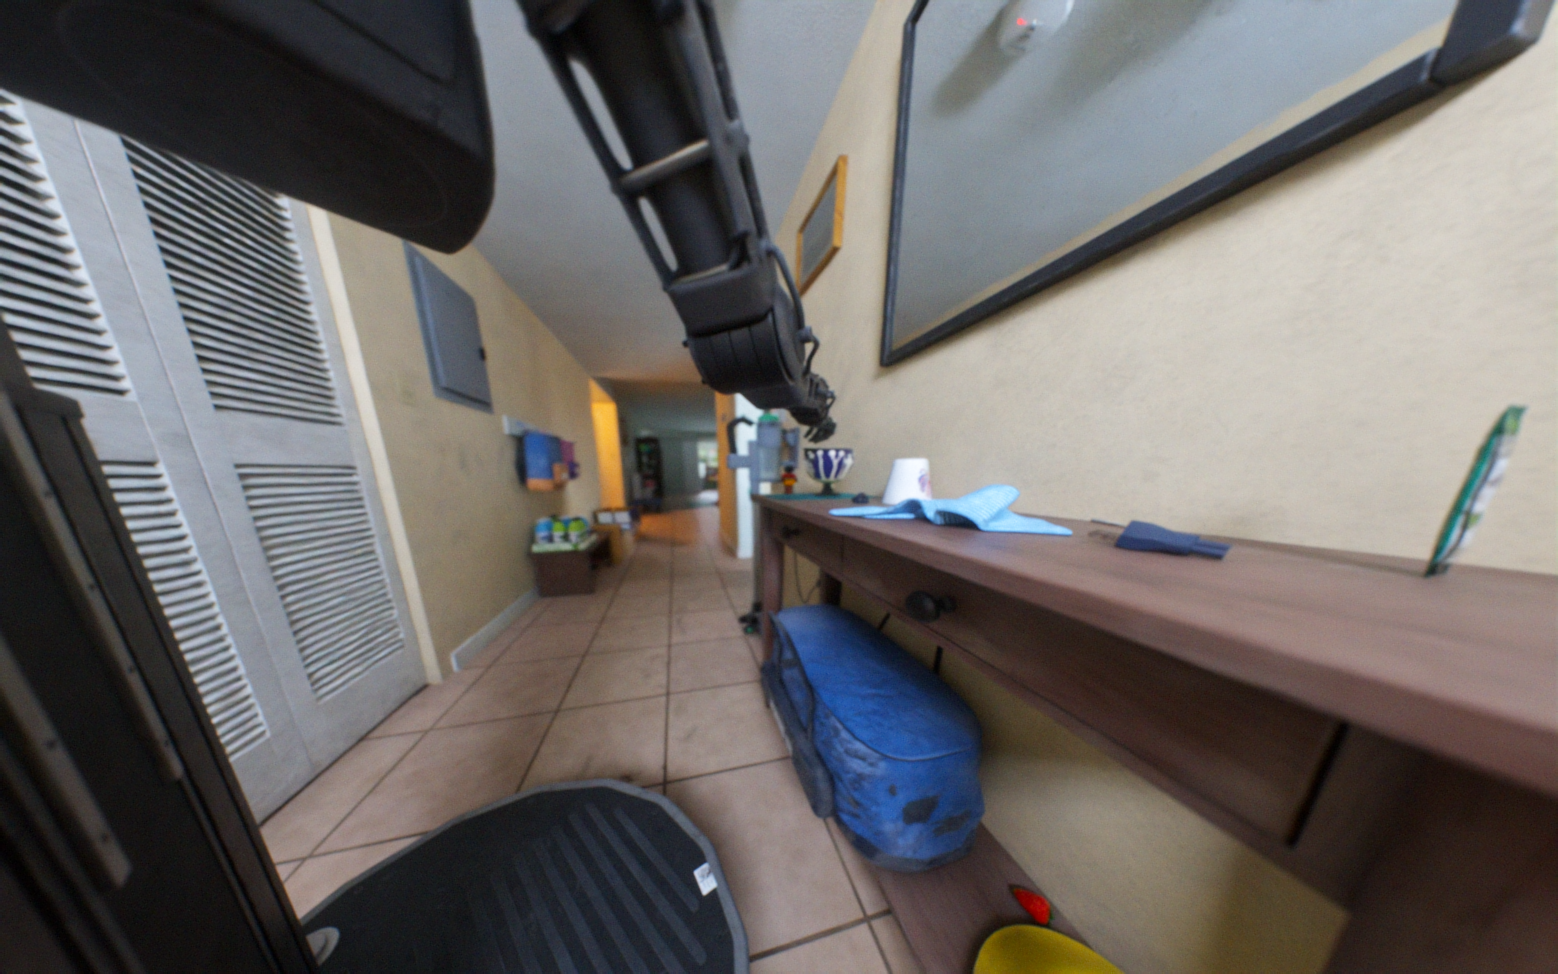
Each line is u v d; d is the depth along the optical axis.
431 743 0.837
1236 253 0.273
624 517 3.104
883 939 0.483
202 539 0.580
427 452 1.077
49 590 0.149
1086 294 0.371
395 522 0.959
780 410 1.421
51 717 0.135
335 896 0.383
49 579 0.150
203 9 0.120
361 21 0.136
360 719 0.839
